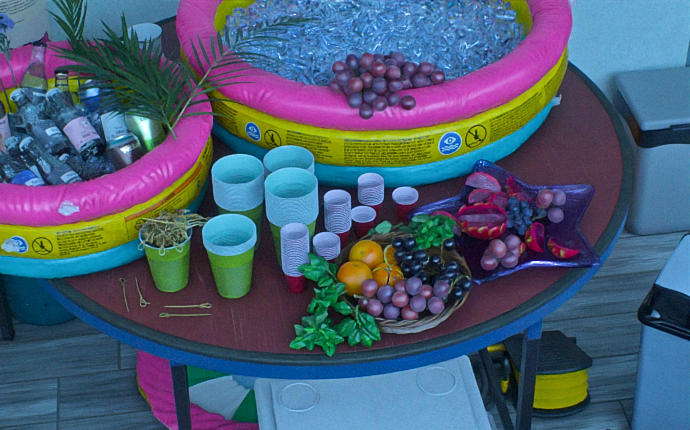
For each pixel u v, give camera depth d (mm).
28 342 3525
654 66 3813
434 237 2533
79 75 2892
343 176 2752
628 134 3710
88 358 3475
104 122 2760
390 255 2547
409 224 2619
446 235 2526
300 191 2556
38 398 3367
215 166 2559
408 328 2400
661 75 3740
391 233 2588
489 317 2479
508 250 2536
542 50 2771
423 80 2673
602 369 3416
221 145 2918
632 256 3758
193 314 2493
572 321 3555
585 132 2935
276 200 2472
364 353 2409
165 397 3282
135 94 2729
